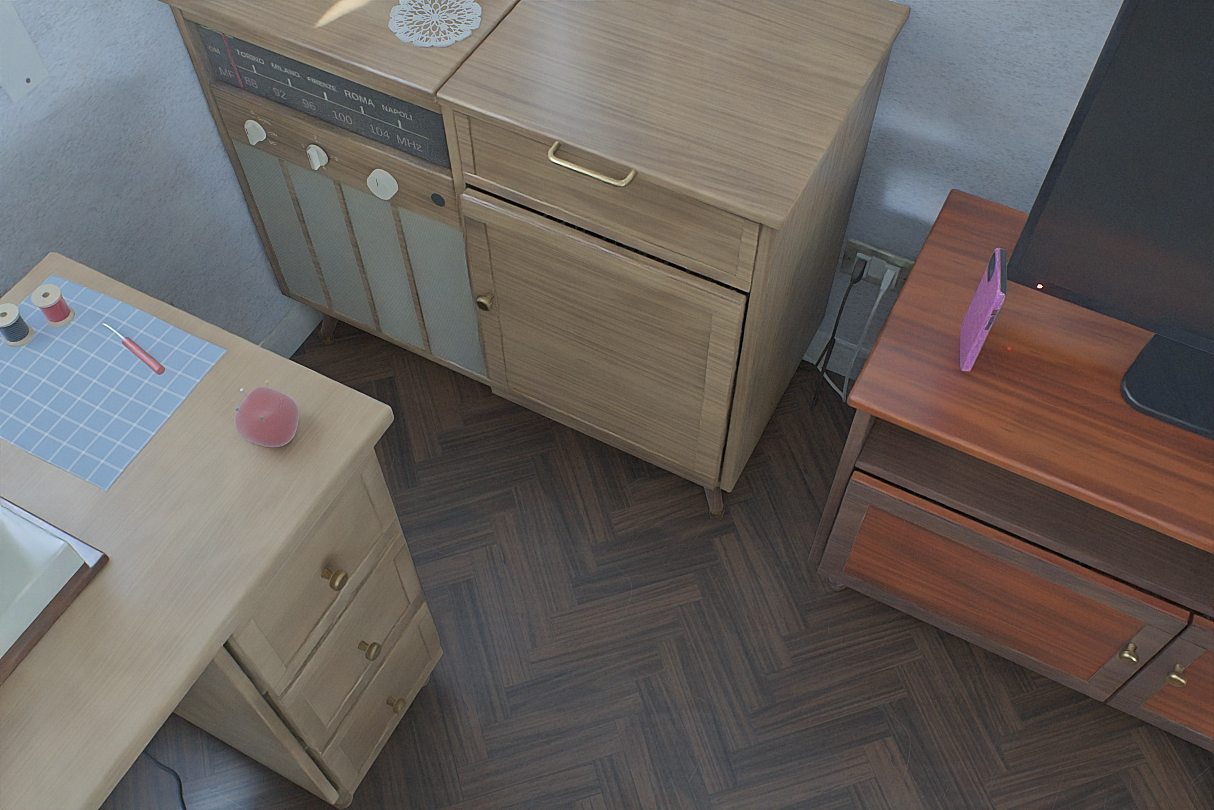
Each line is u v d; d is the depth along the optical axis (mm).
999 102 1487
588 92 1319
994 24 1405
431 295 1731
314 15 1402
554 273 1491
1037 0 1355
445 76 1338
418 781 1661
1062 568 1386
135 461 1085
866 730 1700
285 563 1065
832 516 1586
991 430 1289
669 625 1797
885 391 1320
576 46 1366
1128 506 1232
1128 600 1363
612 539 1884
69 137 1443
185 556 1027
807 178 1239
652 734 1698
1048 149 1505
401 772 1669
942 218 1474
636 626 1796
